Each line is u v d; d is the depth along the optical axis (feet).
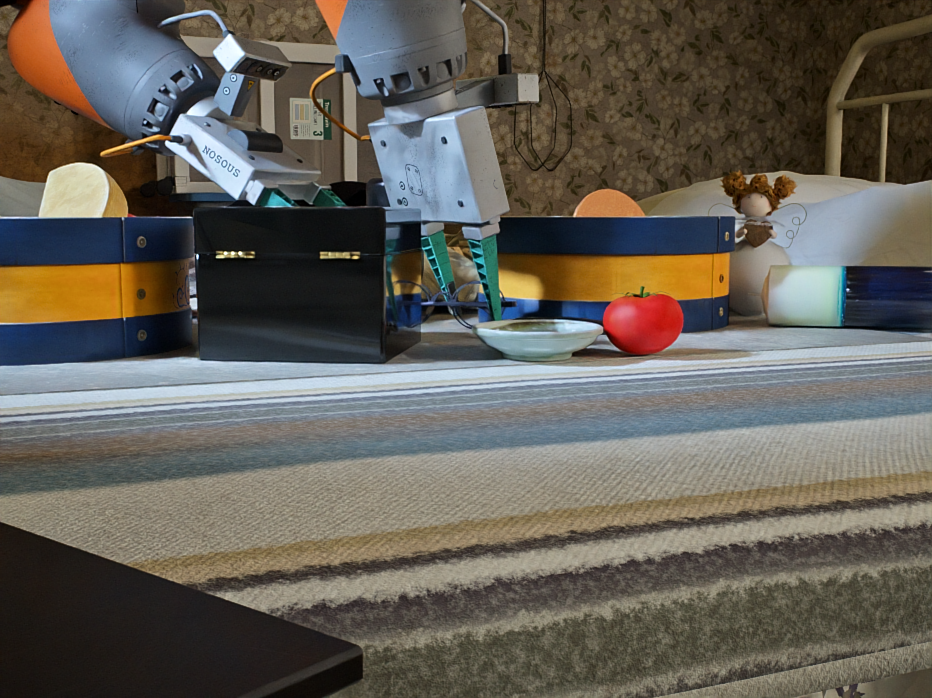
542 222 3.166
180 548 1.195
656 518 1.327
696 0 11.777
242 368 2.477
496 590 1.159
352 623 1.092
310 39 10.235
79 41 3.298
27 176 9.441
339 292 2.526
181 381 2.284
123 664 0.534
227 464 1.538
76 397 2.111
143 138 3.396
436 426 1.830
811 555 1.308
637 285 3.144
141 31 3.338
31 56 3.384
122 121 3.374
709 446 1.707
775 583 1.273
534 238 3.186
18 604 0.616
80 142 9.572
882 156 7.052
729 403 2.047
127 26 3.321
